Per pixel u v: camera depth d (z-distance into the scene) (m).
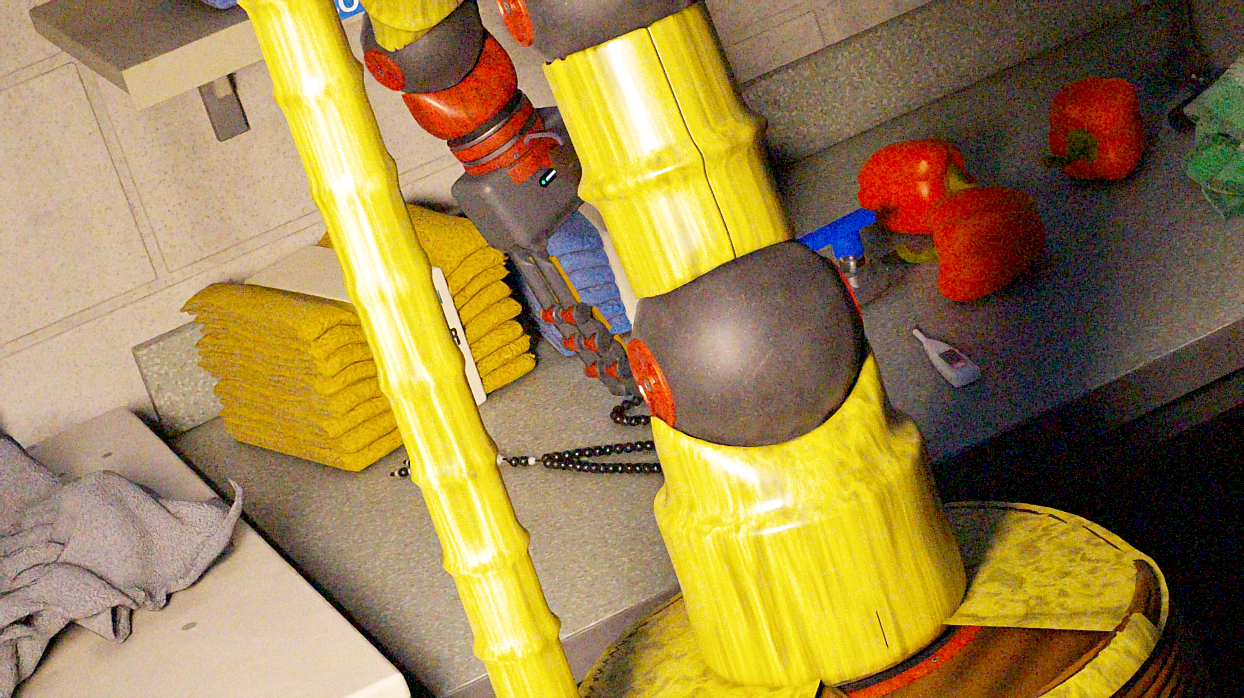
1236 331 2.552
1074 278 2.711
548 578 2.506
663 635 2.185
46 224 2.920
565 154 2.429
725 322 1.994
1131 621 2.002
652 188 1.992
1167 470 3.379
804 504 2.015
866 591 2.032
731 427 2.014
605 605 2.439
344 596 2.582
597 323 2.518
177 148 2.946
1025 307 2.689
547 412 2.783
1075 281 2.705
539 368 2.872
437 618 2.501
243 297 2.826
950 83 3.169
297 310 2.765
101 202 2.932
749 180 2.007
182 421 2.977
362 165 1.865
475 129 2.467
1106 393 2.524
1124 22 3.210
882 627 2.040
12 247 2.914
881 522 2.026
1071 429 2.520
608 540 2.533
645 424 2.696
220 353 2.862
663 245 2.002
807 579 2.023
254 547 2.499
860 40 3.127
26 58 2.881
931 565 2.056
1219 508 3.328
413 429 1.921
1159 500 3.307
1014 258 2.705
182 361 2.964
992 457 2.502
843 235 2.768
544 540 2.566
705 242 1.997
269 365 2.811
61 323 2.948
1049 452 2.518
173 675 2.345
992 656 2.041
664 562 2.472
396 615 2.526
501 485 1.947
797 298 2.003
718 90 2.002
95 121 2.915
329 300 2.808
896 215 2.866
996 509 2.212
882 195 2.862
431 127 2.466
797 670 2.047
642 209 2.001
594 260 2.856
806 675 2.047
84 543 2.417
